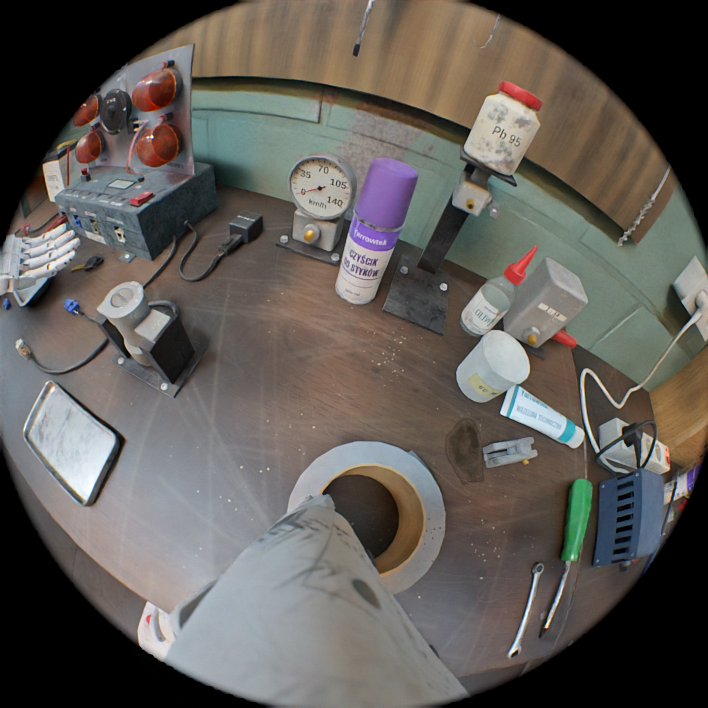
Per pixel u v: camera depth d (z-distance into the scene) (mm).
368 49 206
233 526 180
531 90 186
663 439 362
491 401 297
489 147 193
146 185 270
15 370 169
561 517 232
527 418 282
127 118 208
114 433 184
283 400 247
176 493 181
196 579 149
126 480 173
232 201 398
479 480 242
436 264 372
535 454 247
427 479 188
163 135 245
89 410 190
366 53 211
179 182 282
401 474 187
